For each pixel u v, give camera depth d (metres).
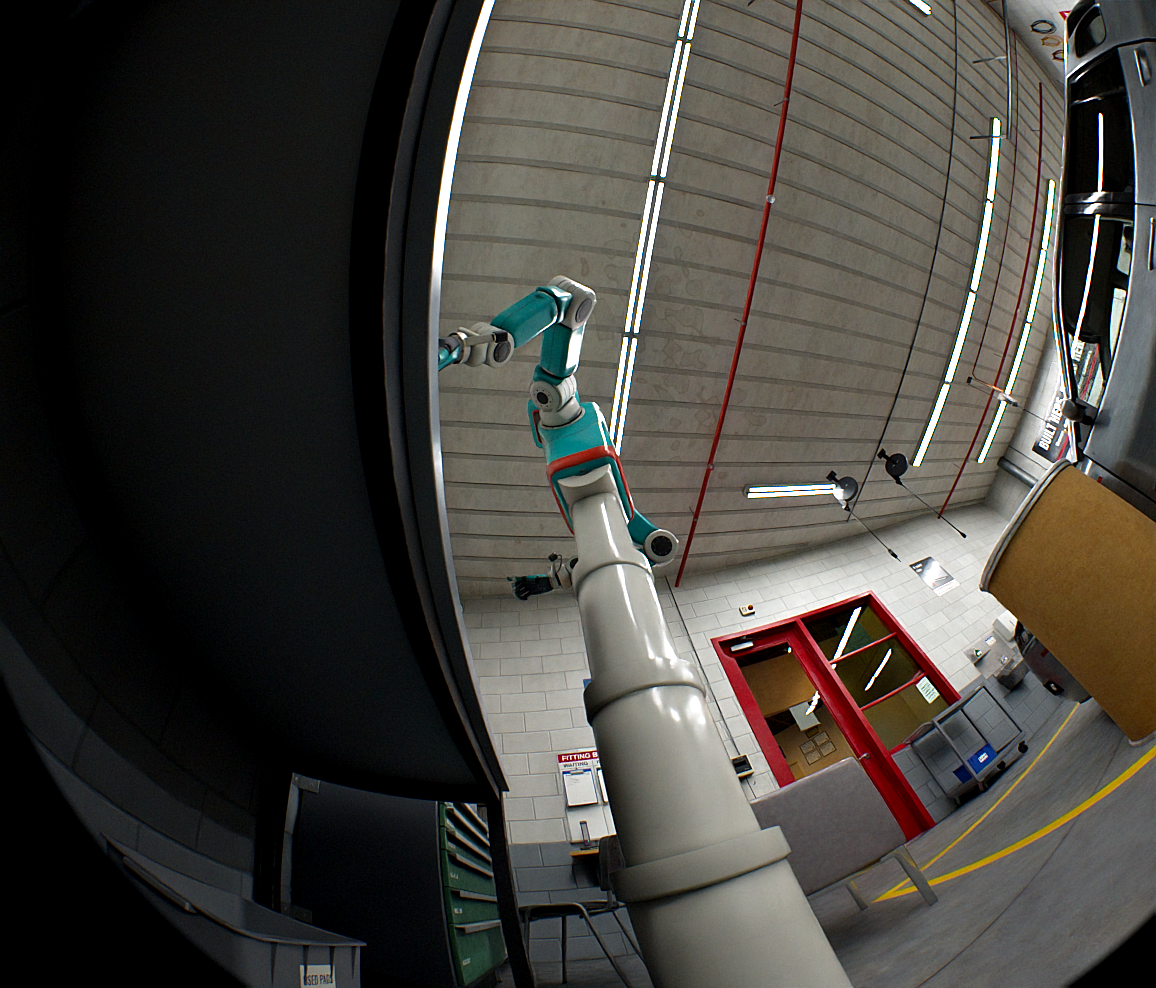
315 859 0.363
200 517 0.307
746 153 2.934
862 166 3.193
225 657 0.392
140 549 0.272
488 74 2.205
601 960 0.839
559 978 0.519
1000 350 4.746
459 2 0.212
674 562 4.482
